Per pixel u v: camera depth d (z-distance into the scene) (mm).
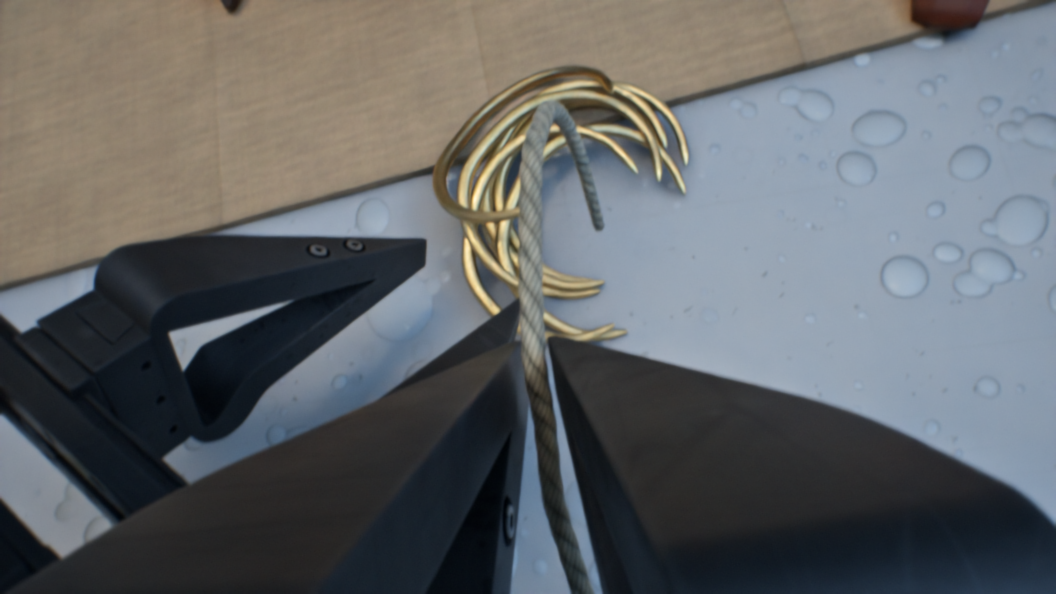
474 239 214
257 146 261
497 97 241
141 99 280
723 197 224
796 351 206
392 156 248
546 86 243
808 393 202
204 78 276
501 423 88
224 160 263
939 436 192
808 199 218
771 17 233
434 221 243
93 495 143
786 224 217
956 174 211
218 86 273
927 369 198
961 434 191
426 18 262
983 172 209
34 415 127
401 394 79
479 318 229
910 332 201
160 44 286
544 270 224
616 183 233
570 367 83
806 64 227
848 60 229
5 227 275
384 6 268
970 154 212
